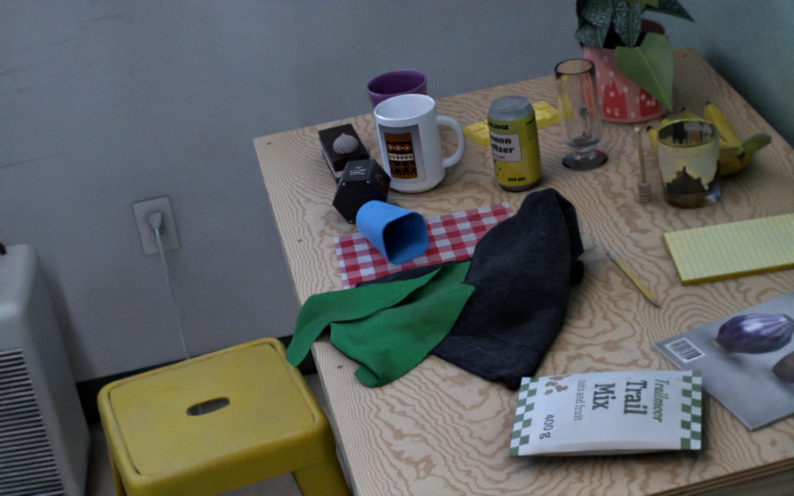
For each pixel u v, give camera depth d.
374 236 2.227
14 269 3.003
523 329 2.015
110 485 3.201
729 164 2.268
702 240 2.143
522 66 3.233
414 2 3.134
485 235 2.141
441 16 3.157
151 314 3.322
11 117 3.086
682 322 1.995
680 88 2.583
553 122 2.537
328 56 3.151
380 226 2.204
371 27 3.141
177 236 3.253
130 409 2.566
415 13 3.145
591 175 2.367
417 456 1.839
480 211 2.320
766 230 2.141
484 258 2.099
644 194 2.266
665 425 1.764
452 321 2.044
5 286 2.950
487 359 1.980
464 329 2.037
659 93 2.322
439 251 2.237
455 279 2.131
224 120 3.169
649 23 2.529
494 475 1.787
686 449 1.774
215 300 3.335
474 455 1.824
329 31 3.129
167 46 3.083
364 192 2.319
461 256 2.216
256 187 3.243
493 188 2.377
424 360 2.008
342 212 2.337
